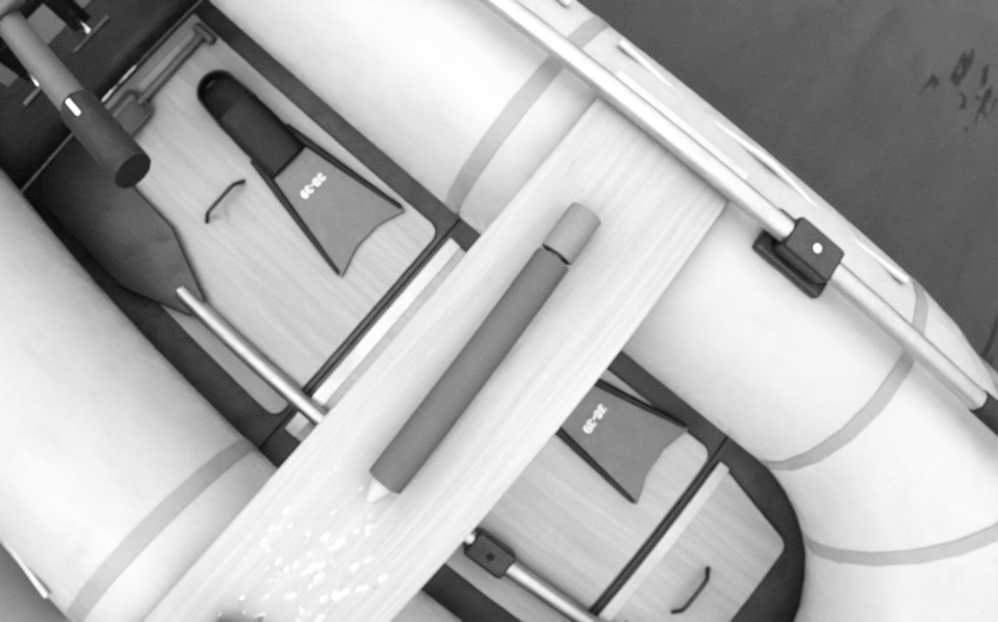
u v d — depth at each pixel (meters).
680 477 0.943
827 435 0.706
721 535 0.919
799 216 0.750
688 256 0.697
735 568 0.904
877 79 1.668
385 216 1.028
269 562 0.589
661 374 0.815
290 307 0.989
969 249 1.548
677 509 0.940
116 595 0.582
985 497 0.637
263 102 1.076
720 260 0.721
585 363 0.661
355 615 0.579
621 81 0.722
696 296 0.729
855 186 1.580
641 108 0.710
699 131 0.774
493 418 0.642
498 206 0.802
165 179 1.032
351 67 0.823
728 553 0.911
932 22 1.733
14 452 0.616
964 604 0.598
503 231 0.695
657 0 1.691
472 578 0.889
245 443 0.804
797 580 0.909
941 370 0.646
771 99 1.633
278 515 0.603
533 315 0.645
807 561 0.802
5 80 0.840
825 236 0.676
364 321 1.000
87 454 0.639
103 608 0.580
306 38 0.839
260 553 0.591
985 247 1.552
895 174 1.595
